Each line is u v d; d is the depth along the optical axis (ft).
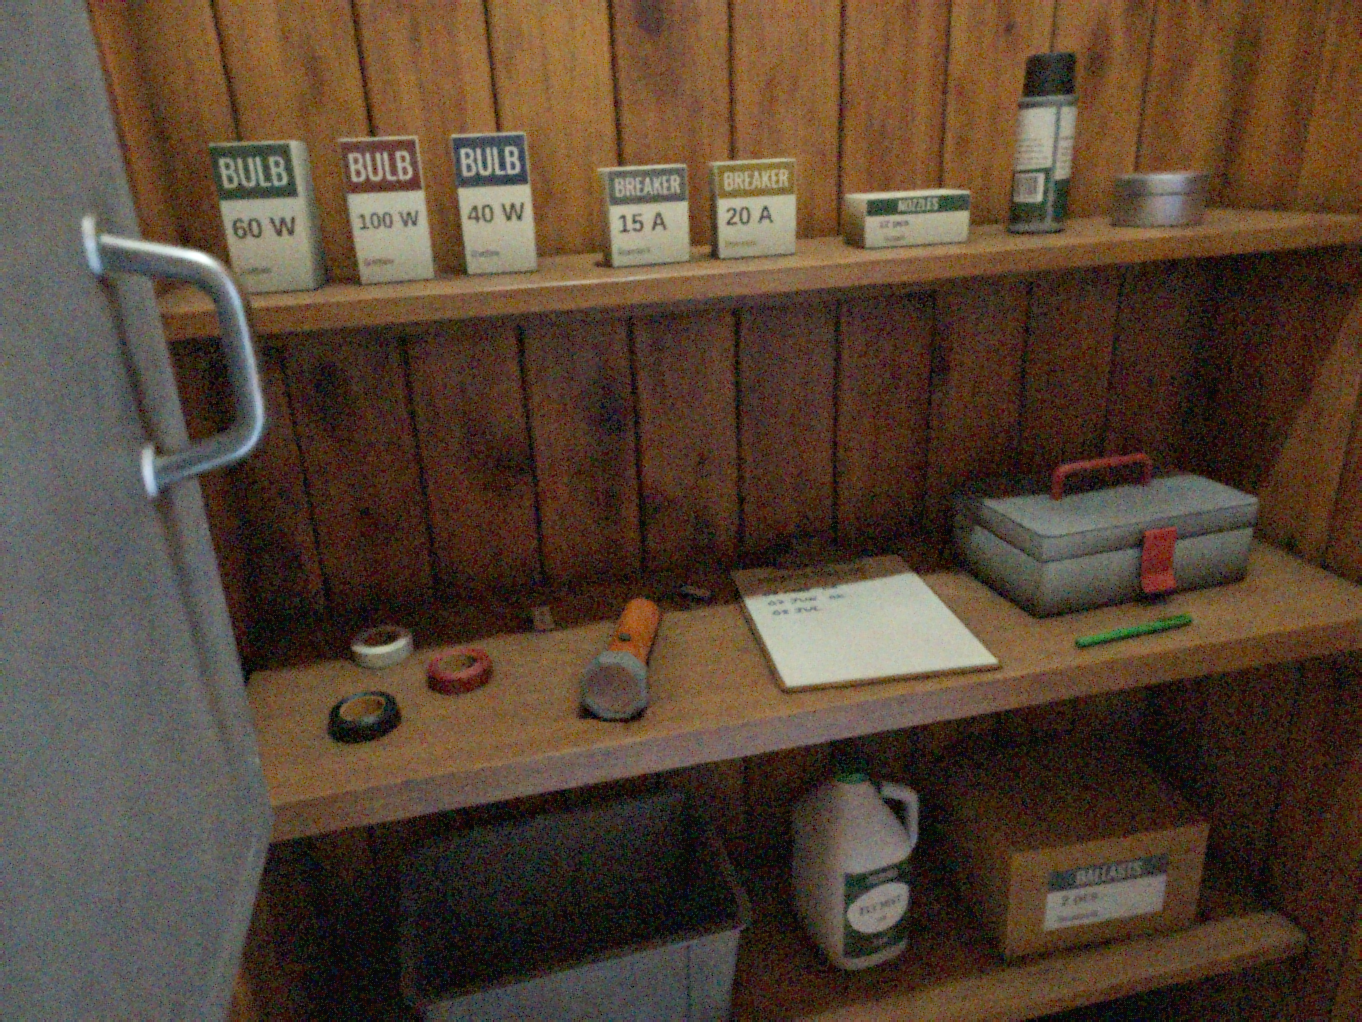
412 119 3.254
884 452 4.077
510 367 3.602
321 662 3.403
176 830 1.375
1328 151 3.530
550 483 3.785
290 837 2.712
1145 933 4.094
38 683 1.017
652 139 3.450
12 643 0.973
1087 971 3.923
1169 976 3.924
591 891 4.229
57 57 1.299
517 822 4.083
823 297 3.711
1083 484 3.793
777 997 3.866
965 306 3.940
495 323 3.463
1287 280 3.759
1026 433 4.205
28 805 0.967
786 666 3.187
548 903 4.188
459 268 3.242
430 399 3.572
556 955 4.101
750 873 4.522
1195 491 3.665
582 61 3.315
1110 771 4.278
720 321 3.726
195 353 2.890
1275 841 4.167
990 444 4.180
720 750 2.948
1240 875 4.393
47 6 1.289
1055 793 4.152
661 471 3.875
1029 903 3.917
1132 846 3.911
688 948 3.496
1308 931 4.058
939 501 4.218
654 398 3.768
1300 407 3.770
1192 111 3.885
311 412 3.493
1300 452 3.795
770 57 3.451
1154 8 3.723
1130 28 3.716
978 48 3.608
